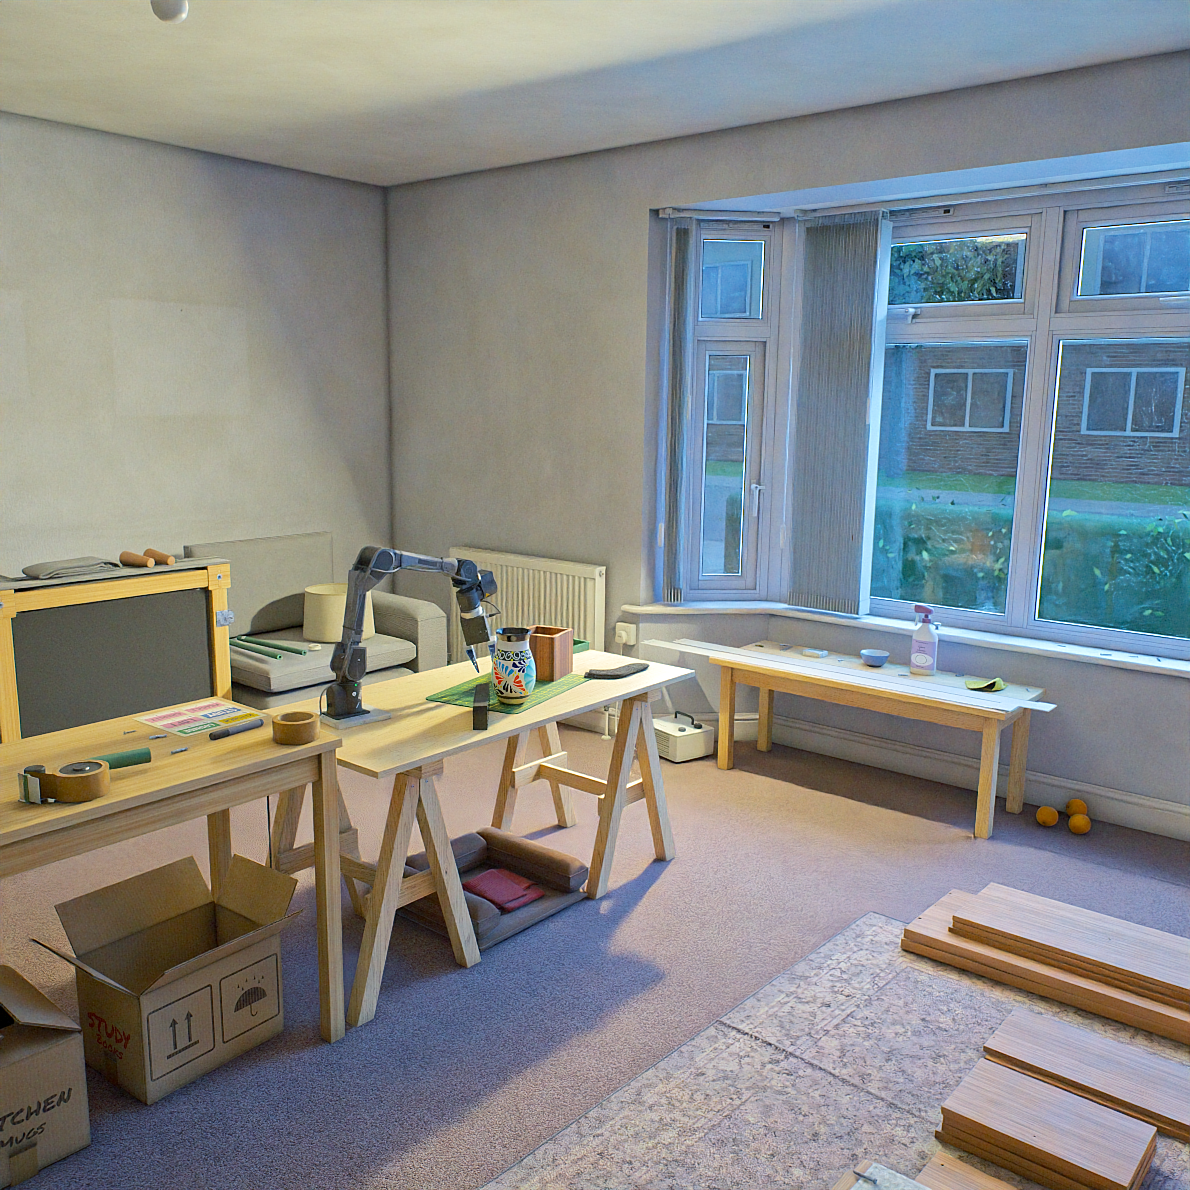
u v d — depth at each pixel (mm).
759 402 4636
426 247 5144
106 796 2017
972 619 4221
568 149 4418
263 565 4609
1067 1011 2642
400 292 5300
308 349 5055
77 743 2319
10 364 4063
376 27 2984
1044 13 2810
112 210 4280
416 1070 2390
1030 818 3891
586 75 3402
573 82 3479
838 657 4312
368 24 2961
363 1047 2472
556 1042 2501
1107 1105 2268
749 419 4650
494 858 3339
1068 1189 2022
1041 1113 2148
